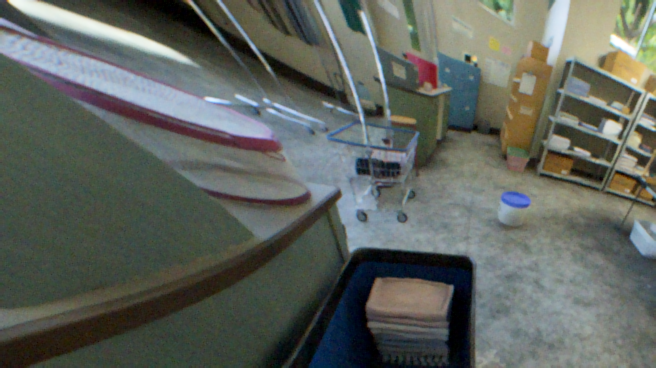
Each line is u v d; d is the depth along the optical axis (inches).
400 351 37.76
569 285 83.15
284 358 22.52
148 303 13.90
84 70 18.07
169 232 15.15
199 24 148.32
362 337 35.37
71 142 13.63
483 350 56.76
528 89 127.11
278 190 23.52
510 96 176.16
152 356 15.44
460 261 37.93
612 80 127.43
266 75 143.23
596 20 107.92
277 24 109.94
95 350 14.29
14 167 12.86
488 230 91.46
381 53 83.49
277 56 152.76
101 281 13.85
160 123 17.62
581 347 66.40
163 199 15.07
